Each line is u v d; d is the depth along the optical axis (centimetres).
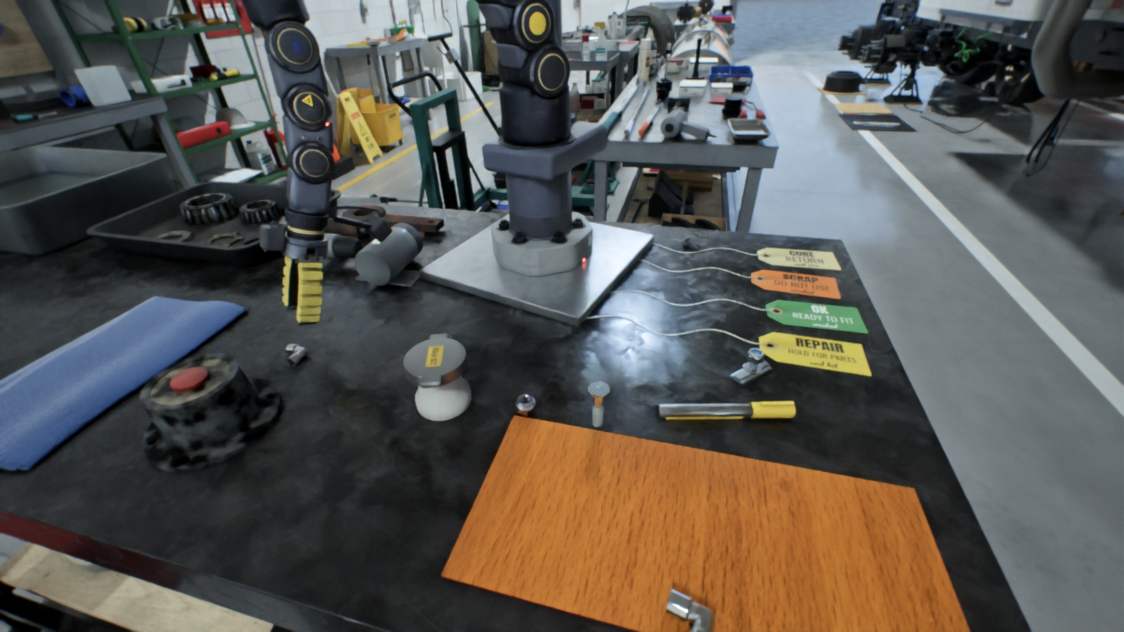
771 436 48.9
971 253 281.9
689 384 55.6
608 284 71.2
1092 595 127.9
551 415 52.3
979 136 473.3
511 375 57.9
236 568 39.6
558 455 47.6
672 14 871.4
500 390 55.9
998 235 299.3
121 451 50.3
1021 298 242.2
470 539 40.7
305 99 49.7
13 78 280.3
